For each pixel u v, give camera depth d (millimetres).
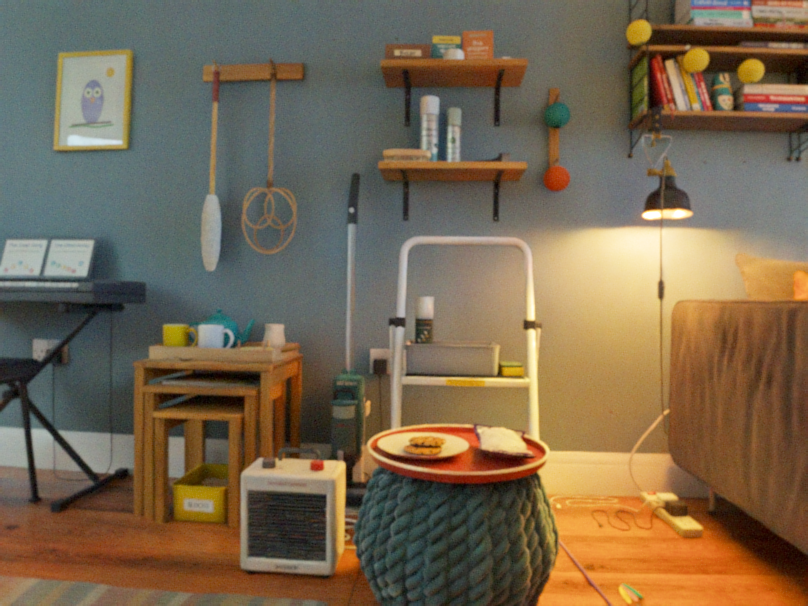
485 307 1894
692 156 1851
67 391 1995
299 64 1930
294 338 1938
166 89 1979
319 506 1245
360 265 1924
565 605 1150
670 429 1764
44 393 2001
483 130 1900
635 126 1809
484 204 1897
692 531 1493
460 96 1906
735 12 1692
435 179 1890
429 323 1661
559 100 1823
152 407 1557
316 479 1244
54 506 1571
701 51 1642
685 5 1746
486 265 1895
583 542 1468
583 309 1871
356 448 1773
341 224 1930
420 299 1662
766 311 1241
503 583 964
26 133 2016
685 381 1653
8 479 1840
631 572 1296
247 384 1606
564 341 1875
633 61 1790
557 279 1878
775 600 1154
